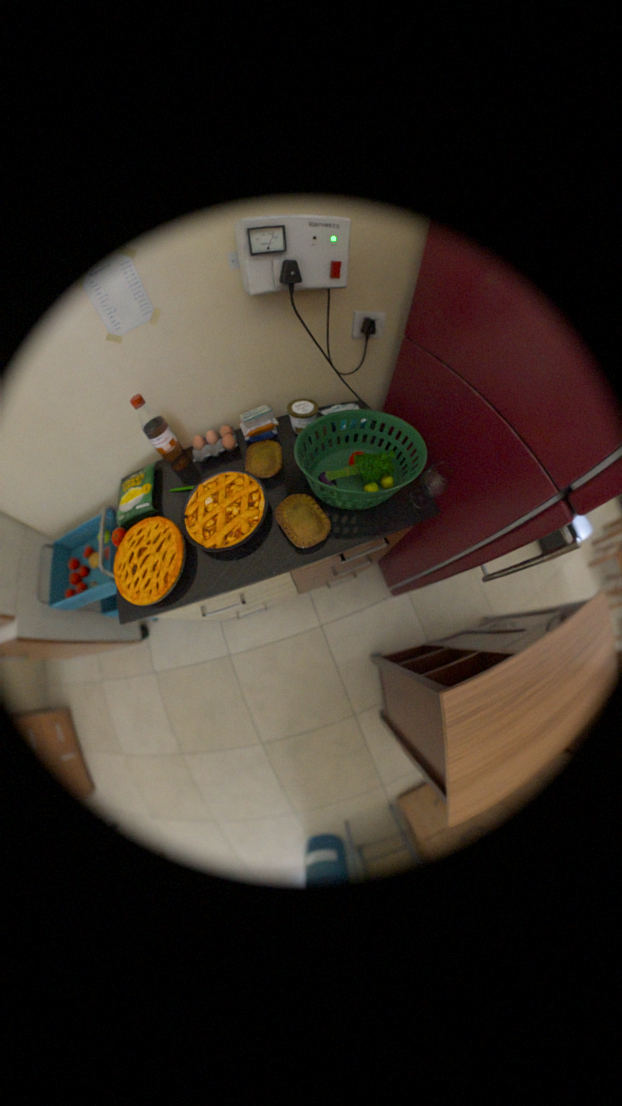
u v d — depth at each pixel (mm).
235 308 338
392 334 494
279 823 742
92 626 769
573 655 351
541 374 194
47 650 585
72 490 548
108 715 976
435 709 467
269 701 1089
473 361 313
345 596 1309
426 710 517
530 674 360
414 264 279
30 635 417
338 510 553
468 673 581
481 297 201
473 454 436
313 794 841
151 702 1052
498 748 297
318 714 1055
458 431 452
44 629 493
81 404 351
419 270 265
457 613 1230
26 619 422
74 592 617
